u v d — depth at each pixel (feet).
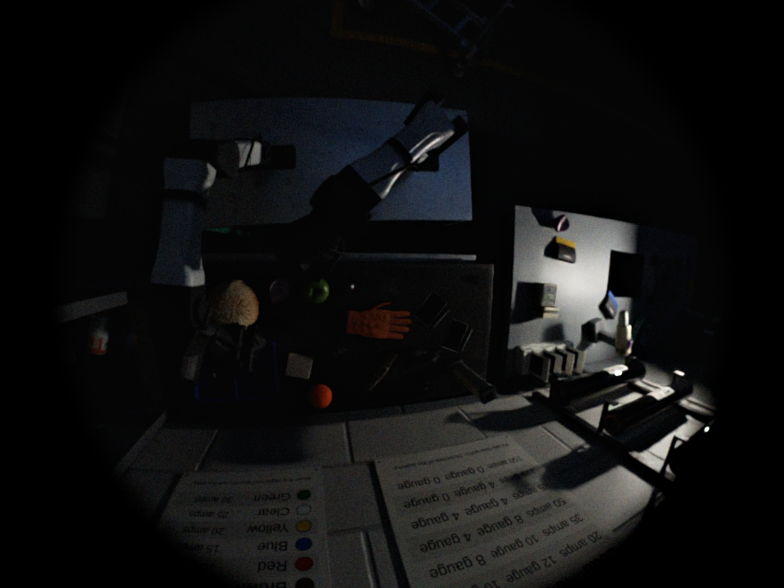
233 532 1.364
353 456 2.265
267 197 2.479
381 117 2.646
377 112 2.630
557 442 2.340
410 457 2.243
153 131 4.532
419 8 4.735
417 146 1.258
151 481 1.625
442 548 1.369
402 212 2.821
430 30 5.687
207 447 2.175
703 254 5.751
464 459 2.198
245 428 2.546
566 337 3.949
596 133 7.294
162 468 1.794
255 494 1.719
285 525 1.490
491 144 6.428
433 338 3.077
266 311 2.599
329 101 2.500
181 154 1.127
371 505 1.736
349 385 2.897
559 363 3.365
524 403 3.120
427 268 2.962
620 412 2.112
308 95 5.262
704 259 5.748
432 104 1.269
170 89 4.486
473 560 1.269
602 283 4.037
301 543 1.369
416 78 5.773
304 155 2.514
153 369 2.415
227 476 1.851
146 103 4.385
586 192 7.383
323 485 1.905
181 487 1.636
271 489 1.790
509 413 2.924
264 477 1.904
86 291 2.128
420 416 2.925
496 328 6.213
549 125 6.808
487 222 4.201
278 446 2.327
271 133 2.408
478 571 1.193
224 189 2.367
